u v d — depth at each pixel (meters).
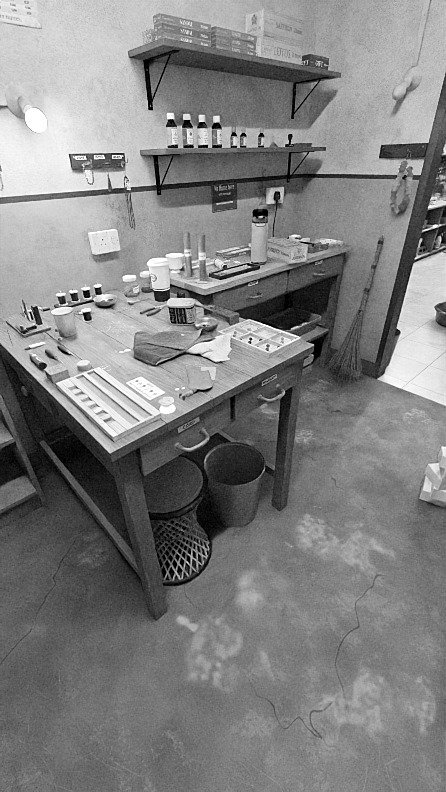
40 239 1.460
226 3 1.594
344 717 1.016
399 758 0.944
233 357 1.131
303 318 2.791
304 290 2.685
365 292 2.253
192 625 1.225
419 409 2.218
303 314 2.776
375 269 2.241
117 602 1.294
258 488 1.456
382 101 1.879
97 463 1.889
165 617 1.248
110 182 1.489
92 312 1.478
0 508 1.508
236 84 1.777
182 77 1.590
